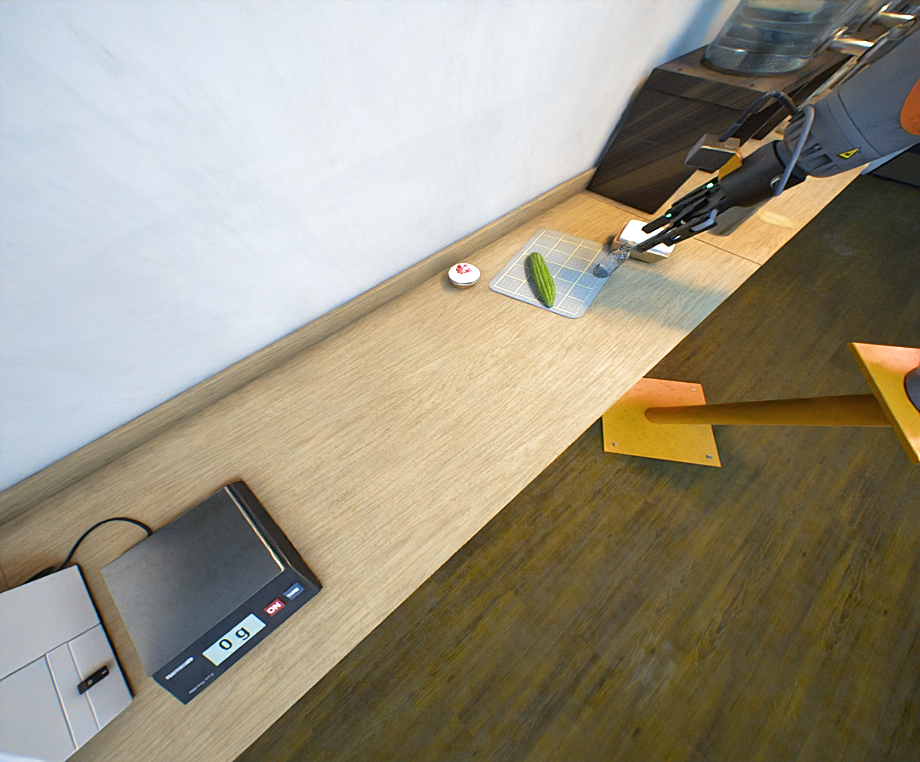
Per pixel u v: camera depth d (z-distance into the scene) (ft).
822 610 3.052
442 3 0.717
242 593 0.987
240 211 0.816
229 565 1.027
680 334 1.568
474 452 1.292
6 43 0.423
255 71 0.608
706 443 3.878
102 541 1.159
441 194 1.293
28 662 0.849
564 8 0.934
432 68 0.828
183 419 1.385
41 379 0.849
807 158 0.835
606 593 3.165
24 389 0.841
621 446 3.886
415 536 1.140
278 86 0.650
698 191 1.243
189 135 0.624
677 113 1.546
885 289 5.127
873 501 3.530
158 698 0.938
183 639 0.933
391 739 2.686
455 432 1.338
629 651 2.936
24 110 0.476
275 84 0.644
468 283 1.675
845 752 2.581
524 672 2.880
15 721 0.758
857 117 0.728
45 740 0.765
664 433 3.956
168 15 0.488
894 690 2.758
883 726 2.650
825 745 2.604
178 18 0.497
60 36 0.444
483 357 1.529
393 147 0.954
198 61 0.549
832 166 0.833
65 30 0.443
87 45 0.464
